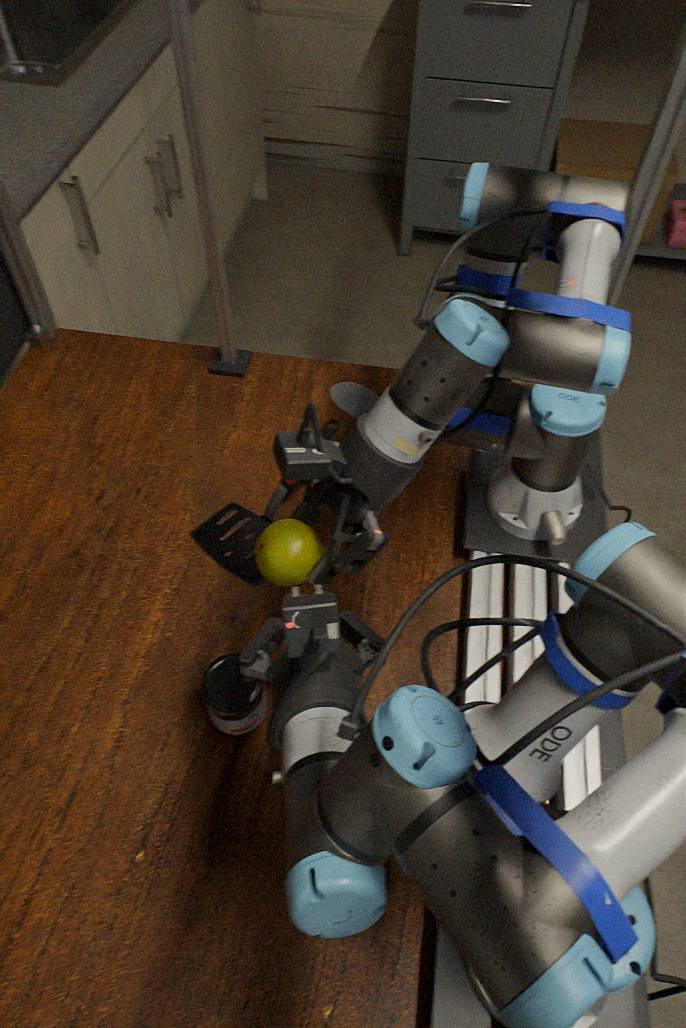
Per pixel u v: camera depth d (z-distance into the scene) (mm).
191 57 893
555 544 951
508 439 893
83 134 1477
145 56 1687
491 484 1018
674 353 2442
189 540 1045
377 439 653
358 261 2740
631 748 1624
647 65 2652
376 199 3006
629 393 2321
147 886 774
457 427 712
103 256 1711
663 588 485
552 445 880
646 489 2080
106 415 1195
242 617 969
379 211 2951
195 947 741
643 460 2148
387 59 2790
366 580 1008
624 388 2335
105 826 809
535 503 958
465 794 427
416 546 1044
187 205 2163
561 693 538
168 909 761
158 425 1183
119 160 1720
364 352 2425
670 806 420
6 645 940
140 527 1057
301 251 2774
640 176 932
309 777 508
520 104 2286
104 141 1640
